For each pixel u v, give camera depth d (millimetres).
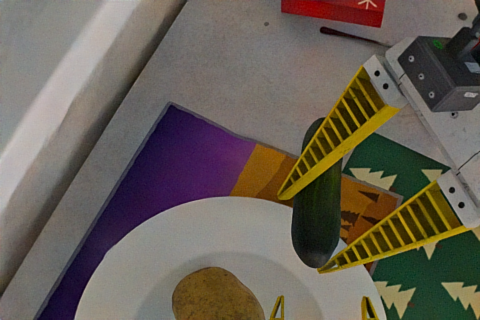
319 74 869
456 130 495
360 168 816
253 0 919
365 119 561
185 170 822
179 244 742
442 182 502
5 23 217
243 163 822
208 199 757
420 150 822
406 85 521
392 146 826
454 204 495
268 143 833
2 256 781
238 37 896
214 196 807
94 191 816
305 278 725
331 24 899
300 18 904
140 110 857
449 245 774
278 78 869
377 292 710
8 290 770
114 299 719
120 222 798
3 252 780
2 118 203
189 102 859
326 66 874
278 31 897
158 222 748
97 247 787
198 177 817
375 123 548
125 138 842
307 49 885
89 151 885
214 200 756
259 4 916
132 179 819
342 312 706
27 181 770
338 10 845
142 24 880
